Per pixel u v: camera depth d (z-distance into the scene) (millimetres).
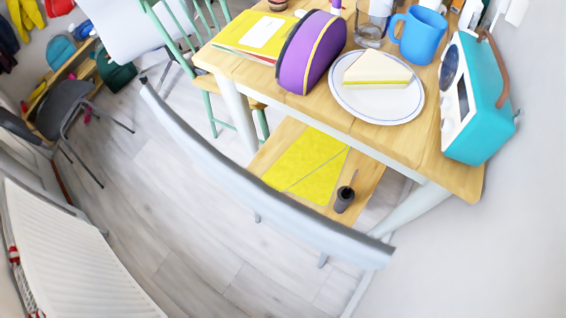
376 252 197
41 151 1273
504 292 166
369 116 398
